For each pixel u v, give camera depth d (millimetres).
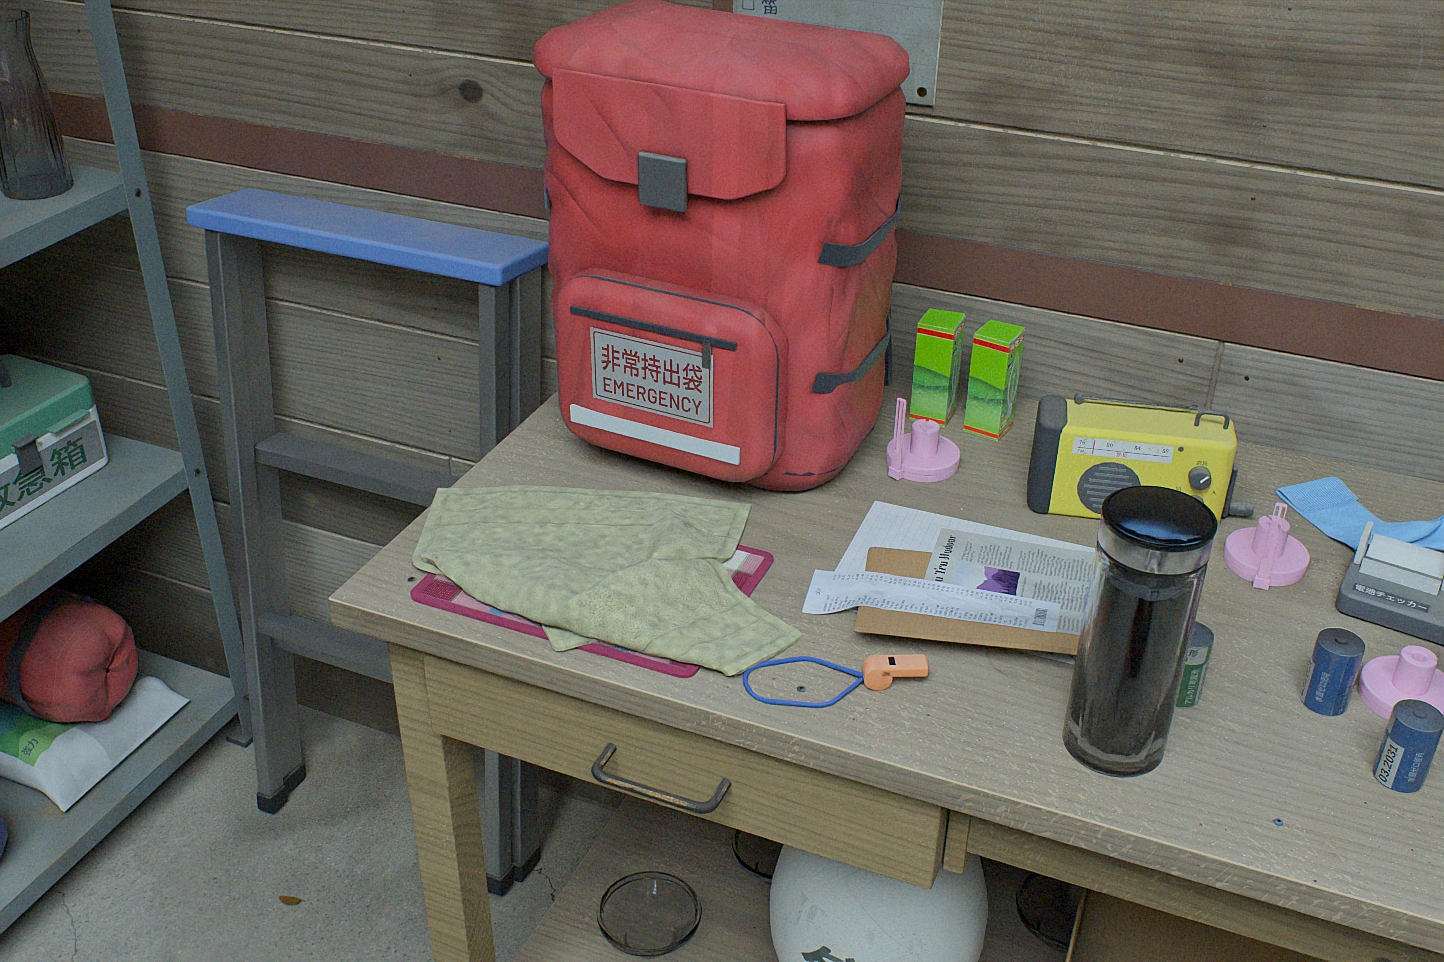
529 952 1653
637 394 1272
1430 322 1304
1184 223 1352
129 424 2103
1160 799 1003
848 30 1216
